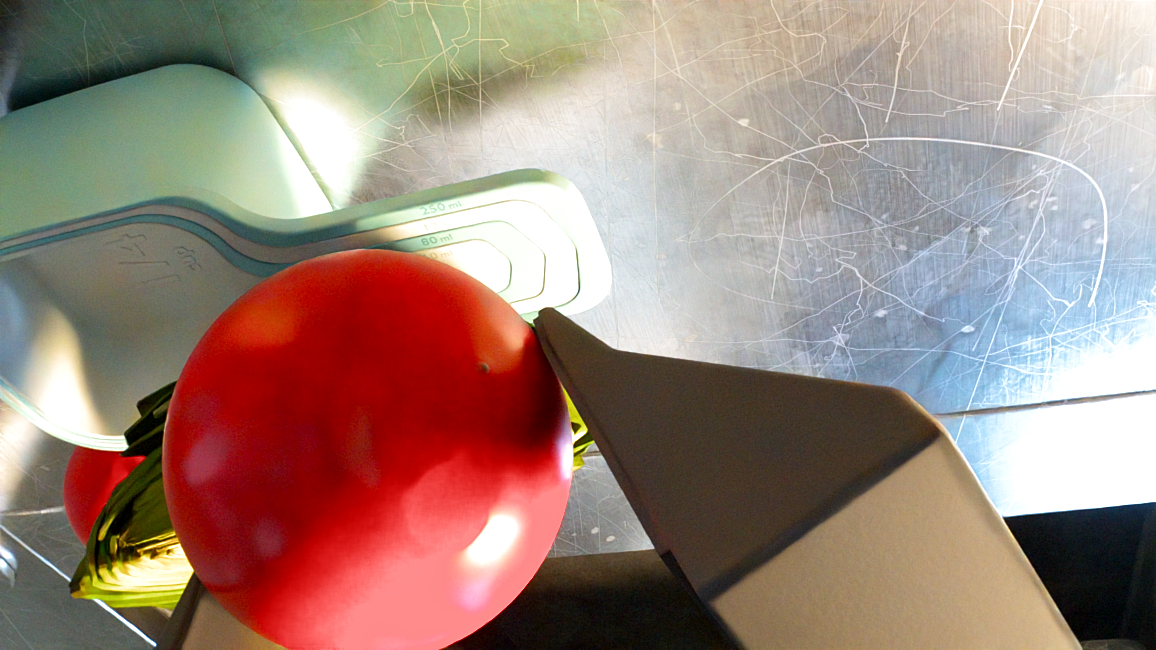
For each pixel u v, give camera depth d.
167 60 0.269
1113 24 0.247
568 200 0.231
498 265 0.245
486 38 0.260
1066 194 0.288
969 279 0.315
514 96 0.273
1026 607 0.084
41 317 0.289
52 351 0.292
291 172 0.280
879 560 0.082
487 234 0.238
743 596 0.081
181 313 0.305
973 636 0.084
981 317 0.327
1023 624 0.085
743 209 0.299
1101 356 0.338
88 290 0.297
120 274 0.293
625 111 0.275
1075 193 0.288
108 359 0.306
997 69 0.259
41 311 0.290
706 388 0.105
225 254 0.242
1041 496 0.402
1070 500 0.403
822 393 0.092
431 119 0.280
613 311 0.333
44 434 0.403
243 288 0.250
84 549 0.472
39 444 0.408
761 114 0.273
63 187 0.242
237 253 0.242
